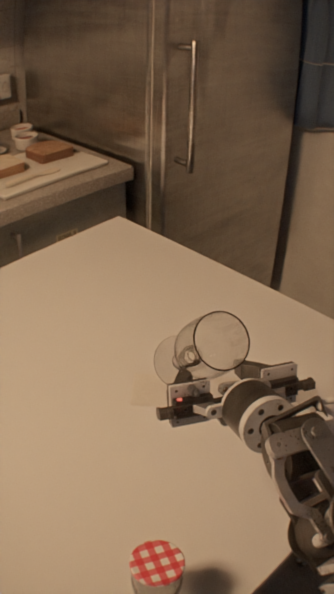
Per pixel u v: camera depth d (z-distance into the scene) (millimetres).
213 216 1493
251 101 1388
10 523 545
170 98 1156
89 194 1267
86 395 738
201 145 1314
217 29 1156
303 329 884
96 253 1081
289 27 1362
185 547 535
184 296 958
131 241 1129
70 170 1238
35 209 1131
